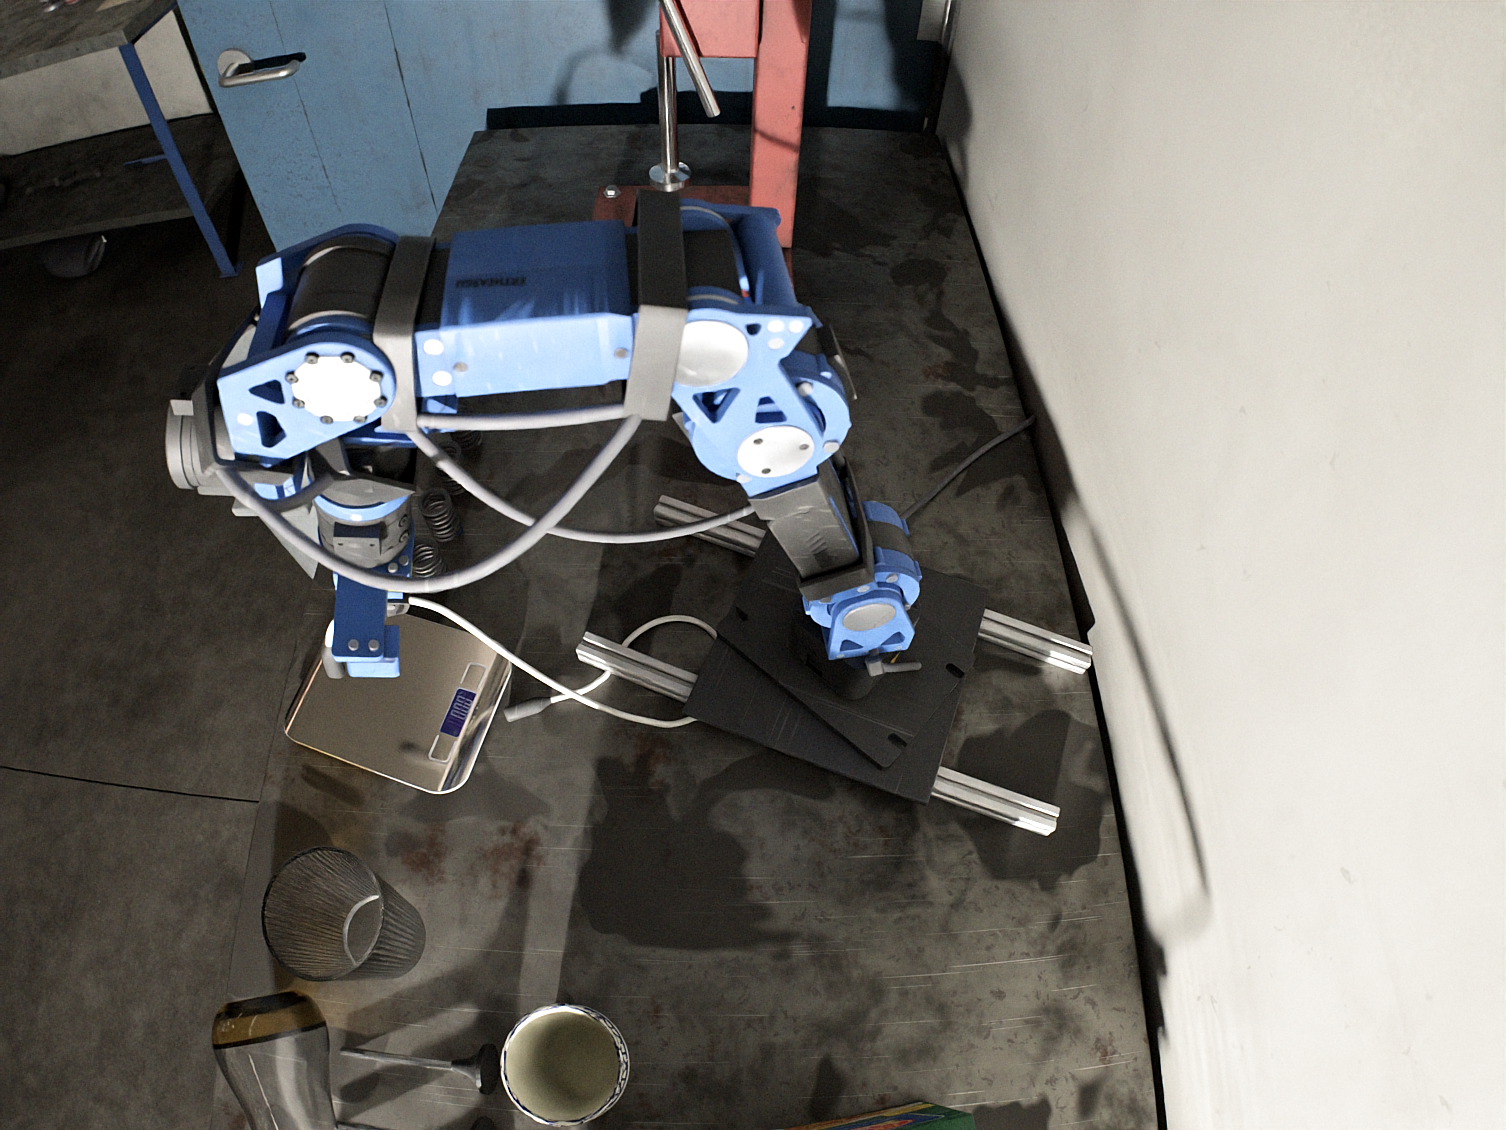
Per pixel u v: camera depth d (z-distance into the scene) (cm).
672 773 65.0
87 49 157.7
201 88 237.0
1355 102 34.7
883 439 84.3
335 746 63.0
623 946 57.5
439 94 119.9
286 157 126.4
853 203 107.0
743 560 76.0
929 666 66.8
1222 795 50.0
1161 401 59.6
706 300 31.6
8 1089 107.3
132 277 232.7
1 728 147.8
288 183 131.0
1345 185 36.7
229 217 249.1
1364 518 37.4
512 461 81.4
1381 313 35.2
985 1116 51.0
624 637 71.4
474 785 63.6
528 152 112.7
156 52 222.0
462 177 109.2
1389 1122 29.5
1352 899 36.0
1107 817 63.5
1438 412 31.7
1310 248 40.5
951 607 70.8
